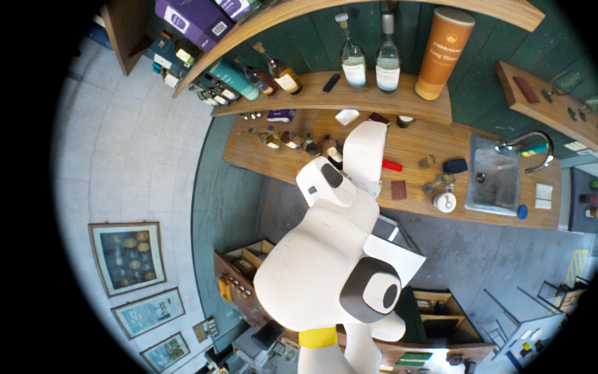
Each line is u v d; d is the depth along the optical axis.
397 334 0.198
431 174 0.609
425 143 0.645
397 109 0.417
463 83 0.340
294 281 0.083
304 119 0.898
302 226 0.136
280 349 1.231
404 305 0.801
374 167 0.172
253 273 1.166
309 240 0.114
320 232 0.124
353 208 0.145
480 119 0.467
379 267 0.114
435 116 0.373
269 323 0.585
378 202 0.668
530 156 0.366
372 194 0.214
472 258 0.960
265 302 0.068
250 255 1.286
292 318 0.063
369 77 0.472
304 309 0.071
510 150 0.440
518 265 0.599
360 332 0.207
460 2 0.057
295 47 0.412
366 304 0.083
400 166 0.647
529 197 0.337
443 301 0.838
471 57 0.225
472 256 0.968
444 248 1.139
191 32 0.164
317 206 0.153
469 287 0.844
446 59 0.201
